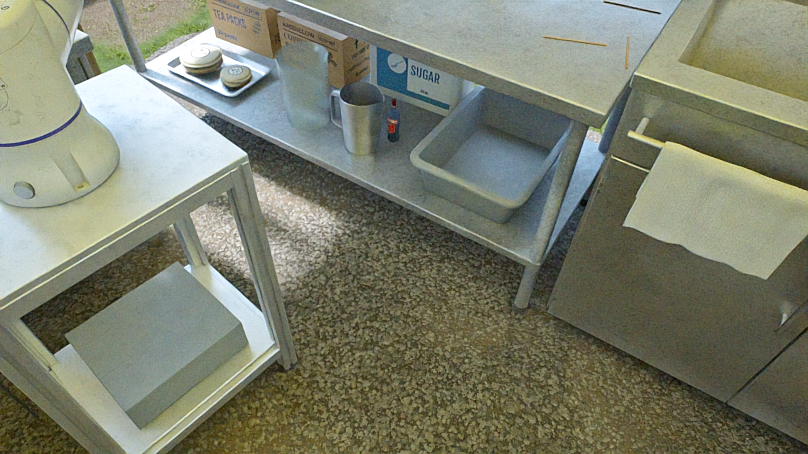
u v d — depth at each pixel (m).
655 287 1.277
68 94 0.826
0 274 0.779
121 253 0.871
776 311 1.136
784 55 1.291
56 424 1.411
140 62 2.019
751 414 1.362
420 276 1.754
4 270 0.784
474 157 1.765
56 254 0.805
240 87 1.993
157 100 1.060
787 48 1.280
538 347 1.593
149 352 1.278
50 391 0.906
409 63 1.826
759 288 1.124
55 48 0.802
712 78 0.971
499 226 1.573
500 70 1.152
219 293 1.513
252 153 2.128
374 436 1.410
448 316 1.656
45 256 0.802
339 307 1.668
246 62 2.081
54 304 1.651
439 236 1.868
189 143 0.978
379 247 1.829
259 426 1.420
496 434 1.421
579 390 1.508
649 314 1.341
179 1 2.935
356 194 1.993
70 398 0.949
